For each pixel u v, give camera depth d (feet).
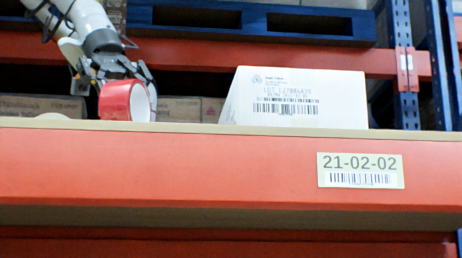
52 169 3.410
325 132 3.664
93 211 5.821
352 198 3.565
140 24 8.342
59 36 5.640
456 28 7.822
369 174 3.614
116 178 3.437
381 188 3.603
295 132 3.642
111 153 3.475
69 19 4.480
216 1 8.596
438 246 6.958
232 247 6.683
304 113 3.820
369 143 3.677
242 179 3.520
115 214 5.972
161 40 8.595
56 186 3.385
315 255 6.764
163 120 8.084
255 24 8.572
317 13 8.752
